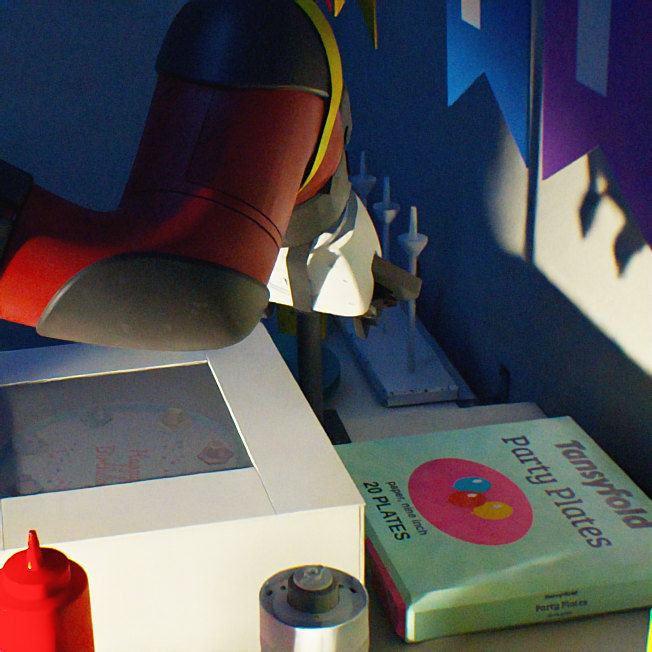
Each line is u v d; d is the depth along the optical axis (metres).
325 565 0.837
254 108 0.641
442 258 1.545
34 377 1.018
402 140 1.674
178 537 0.814
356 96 1.904
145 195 0.632
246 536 0.821
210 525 0.810
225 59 0.645
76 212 0.616
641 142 0.422
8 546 0.799
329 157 0.724
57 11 1.932
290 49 0.649
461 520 0.951
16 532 0.814
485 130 1.349
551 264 1.200
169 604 0.832
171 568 0.822
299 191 0.709
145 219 0.617
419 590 0.876
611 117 0.443
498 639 0.884
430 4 1.500
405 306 1.612
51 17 1.935
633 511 0.948
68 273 0.604
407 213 1.682
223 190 0.624
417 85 1.583
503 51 0.542
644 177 0.423
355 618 0.757
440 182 1.525
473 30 0.577
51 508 0.837
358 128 1.910
